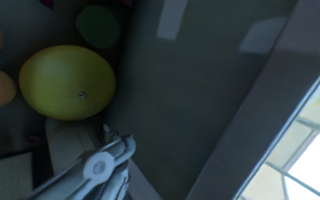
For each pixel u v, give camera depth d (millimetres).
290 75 88
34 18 214
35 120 276
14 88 203
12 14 197
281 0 137
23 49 220
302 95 84
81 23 213
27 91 187
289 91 88
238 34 164
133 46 317
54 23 233
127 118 324
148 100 274
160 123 248
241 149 106
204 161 188
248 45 156
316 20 81
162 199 239
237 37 164
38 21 218
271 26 142
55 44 246
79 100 220
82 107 230
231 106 166
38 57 188
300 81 85
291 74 88
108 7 279
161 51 253
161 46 253
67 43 258
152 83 267
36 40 226
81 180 62
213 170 120
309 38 83
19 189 213
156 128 255
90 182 64
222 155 115
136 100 302
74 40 263
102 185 76
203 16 196
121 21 310
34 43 226
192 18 209
